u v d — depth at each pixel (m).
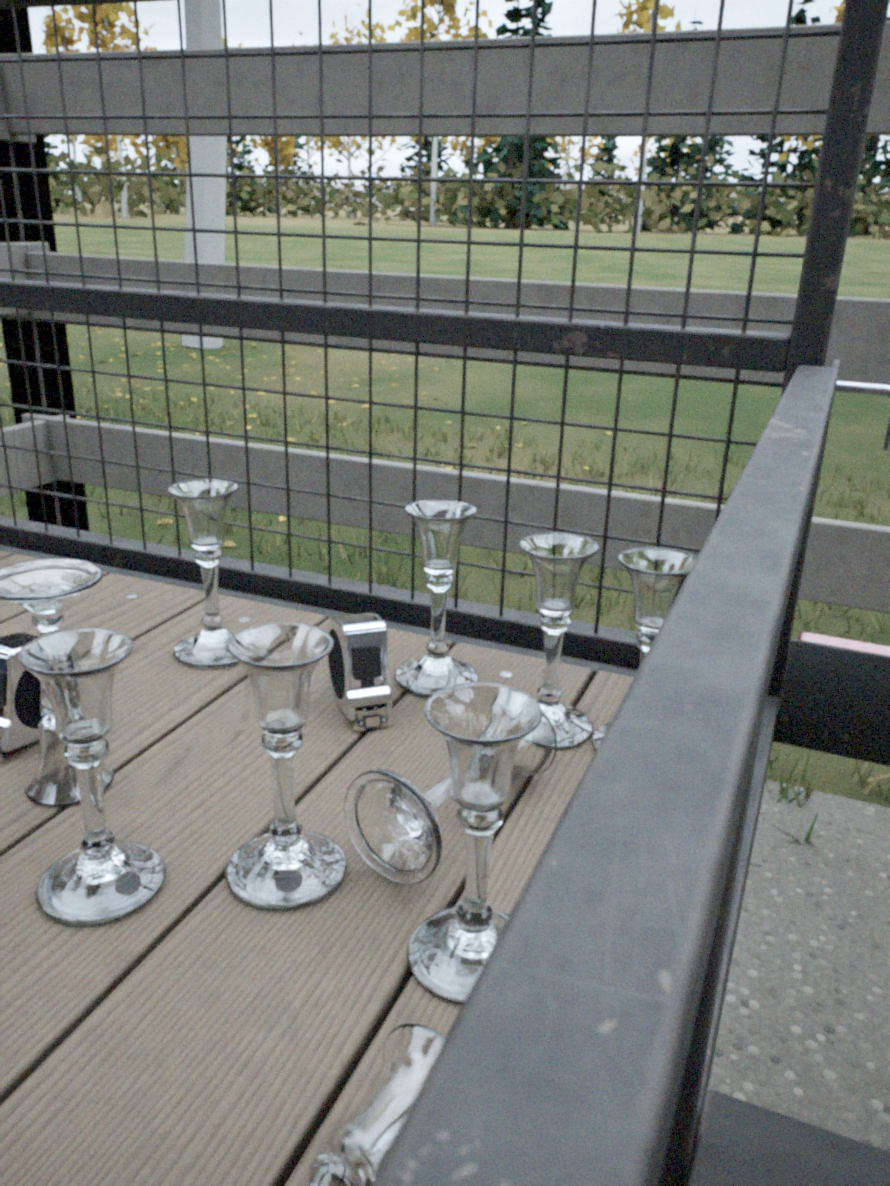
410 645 0.969
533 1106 0.127
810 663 0.813
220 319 1.003
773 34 0.738
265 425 4.239
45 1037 0.505
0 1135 0.453
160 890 0.614
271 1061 0.495
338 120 1.663
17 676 0.740
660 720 0.225
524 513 1.770
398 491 1.858
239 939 0.575
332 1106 0.486
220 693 0.867
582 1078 0.132
